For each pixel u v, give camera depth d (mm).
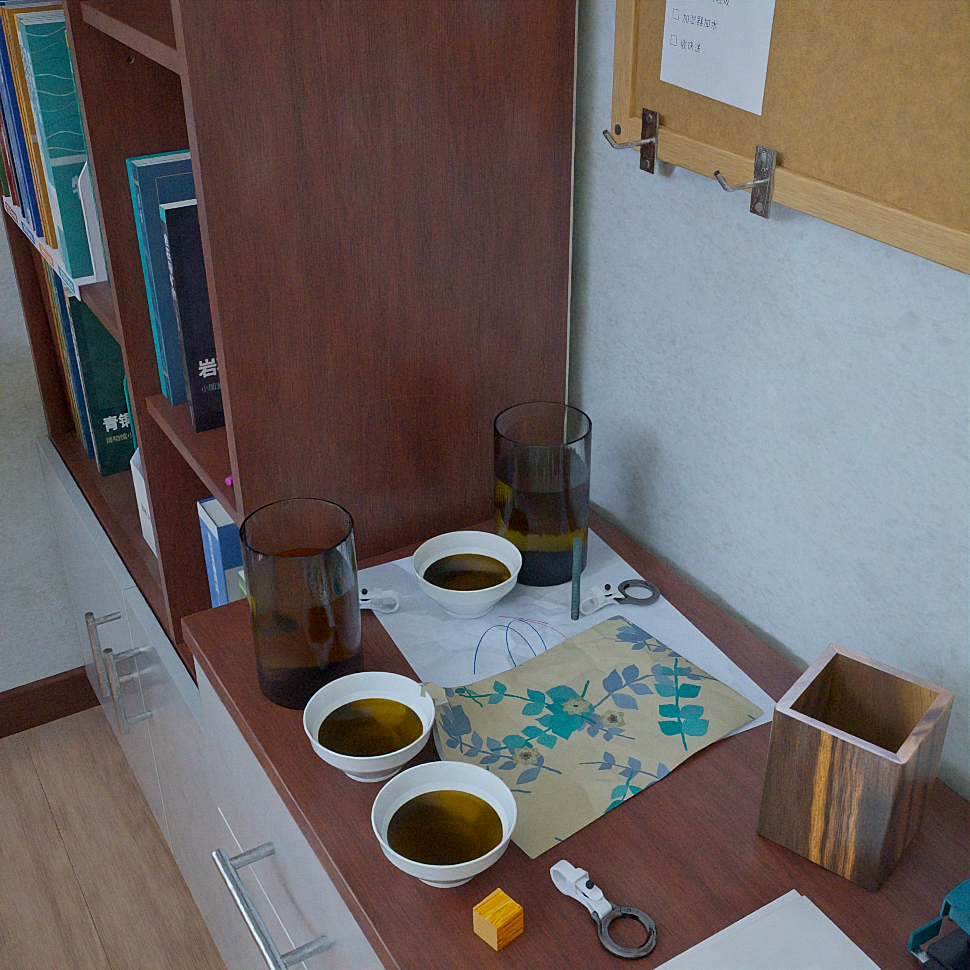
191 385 1100
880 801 670
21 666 1953
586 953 670
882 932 680
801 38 732
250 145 820
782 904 697
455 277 948
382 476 995
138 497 1493
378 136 864
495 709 836
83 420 1679
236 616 943
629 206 946
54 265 1390
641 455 1023
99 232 1272
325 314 904
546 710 841
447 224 924
